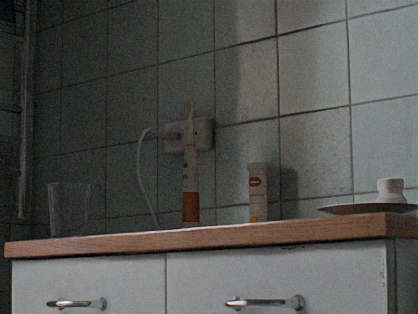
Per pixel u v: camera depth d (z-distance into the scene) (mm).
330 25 1639
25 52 2066
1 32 2023
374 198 1541
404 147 1514
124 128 1963
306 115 1654
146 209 1894
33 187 2147
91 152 2025
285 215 1660
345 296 1103
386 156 1535
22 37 2066
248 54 1759
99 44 2047
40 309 1477
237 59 1776
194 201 1643
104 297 1380
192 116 1678
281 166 1678
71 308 1427
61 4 2154
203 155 1807
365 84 1577
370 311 1078
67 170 2072
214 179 1783
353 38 1604
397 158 1520
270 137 1702
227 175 1761
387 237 1092
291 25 1697
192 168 1652
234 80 1775
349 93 1600
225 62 1796
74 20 2118
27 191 2025
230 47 1793
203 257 1259
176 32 1892
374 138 1554
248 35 1764
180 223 1827
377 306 1072
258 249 1198
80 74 2079
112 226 1955
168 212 1855
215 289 1239
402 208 1184
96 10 2067
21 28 2079
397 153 1521
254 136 1727
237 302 1154
